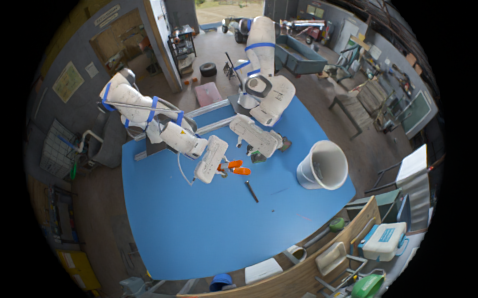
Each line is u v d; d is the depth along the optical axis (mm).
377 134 1976
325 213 707
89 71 1007
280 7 4097
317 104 2327
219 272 566
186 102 2407
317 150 743
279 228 699
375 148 1817
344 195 744
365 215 626
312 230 664
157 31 1264
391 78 1934
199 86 2470
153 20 1059
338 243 541
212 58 3188
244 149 953
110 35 2401
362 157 1760
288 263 990
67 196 1074
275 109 408
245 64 743
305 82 2650
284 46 2793
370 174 1587
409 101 1346
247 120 467
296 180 835
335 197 749
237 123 499
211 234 698
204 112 1105
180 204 786
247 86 431
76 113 1329
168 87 2685
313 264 534
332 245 573
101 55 2870
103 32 1987
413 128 1416
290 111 1102
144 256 574
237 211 765
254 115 392
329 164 744
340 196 746
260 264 986
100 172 1769
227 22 3833
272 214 745
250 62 746
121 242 1202
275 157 918
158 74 3035
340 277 391
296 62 1929
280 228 698
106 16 473
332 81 2763
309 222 694
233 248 652
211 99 2279
